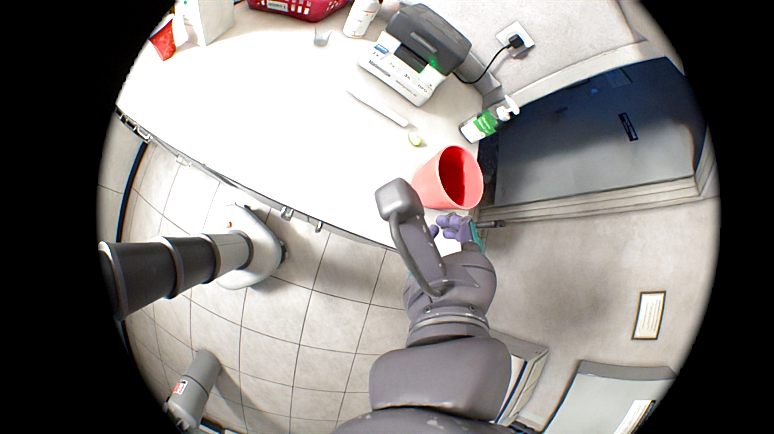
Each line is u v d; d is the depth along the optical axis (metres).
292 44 0.222
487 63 0.424
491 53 0.385
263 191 0.207
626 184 0.618
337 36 0.274
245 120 0.189
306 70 0.242
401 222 0.071
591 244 0.863
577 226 1.001
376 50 0.274
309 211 0.242
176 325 0.364
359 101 0.296
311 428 0.691
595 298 0.703
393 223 0.058
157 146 0.357
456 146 0.275
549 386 0.642
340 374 0.956
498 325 1.250
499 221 0.246
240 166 0.188
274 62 0.207
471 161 0.301
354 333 1.067
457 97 0.450
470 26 0.324
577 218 1.018
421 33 0.236
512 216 1.475
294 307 0.897
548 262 1.123
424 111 0.375
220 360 0.515
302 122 0.241
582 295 0.795
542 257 1.183
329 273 1.042
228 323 0.636
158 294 0.083
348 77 0.286
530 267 1.242
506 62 0.393
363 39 0.308
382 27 0.341
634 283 0.482
